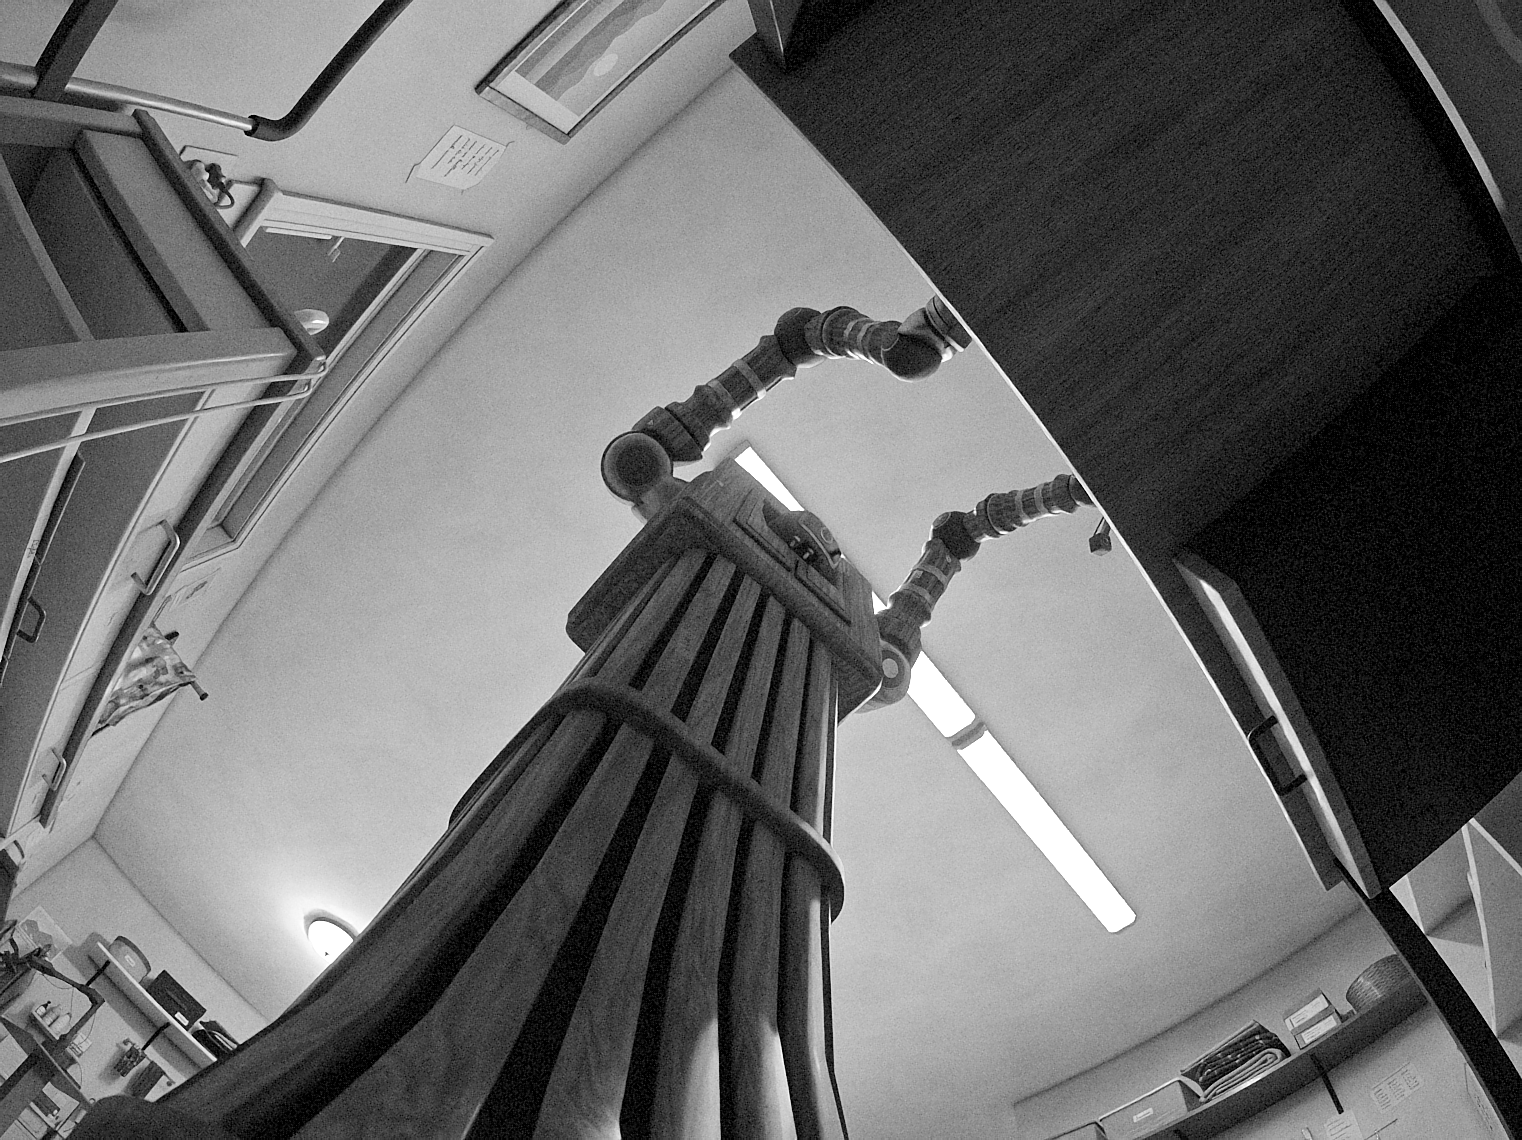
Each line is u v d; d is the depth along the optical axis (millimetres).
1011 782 2441
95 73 565
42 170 606
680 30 1546
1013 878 2609
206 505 774
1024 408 2149
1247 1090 2036
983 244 606
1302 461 592
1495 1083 339
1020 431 2169
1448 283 537
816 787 575
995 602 2324
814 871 479
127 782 3206
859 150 597
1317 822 715
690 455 1077
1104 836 2515
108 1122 97
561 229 2170
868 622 981
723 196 2088
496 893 298
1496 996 754
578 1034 231
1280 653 557
